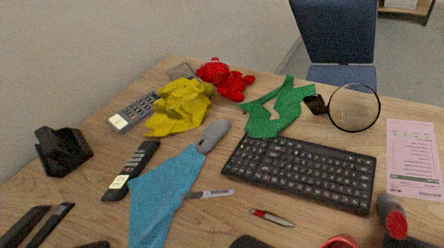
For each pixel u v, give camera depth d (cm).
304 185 40.4
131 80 66.1
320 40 86.5
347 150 46.9
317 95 43.4
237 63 111.7
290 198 40.7
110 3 57.8
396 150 46.2
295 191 40.0
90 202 41.6
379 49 173.8
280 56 155.2
